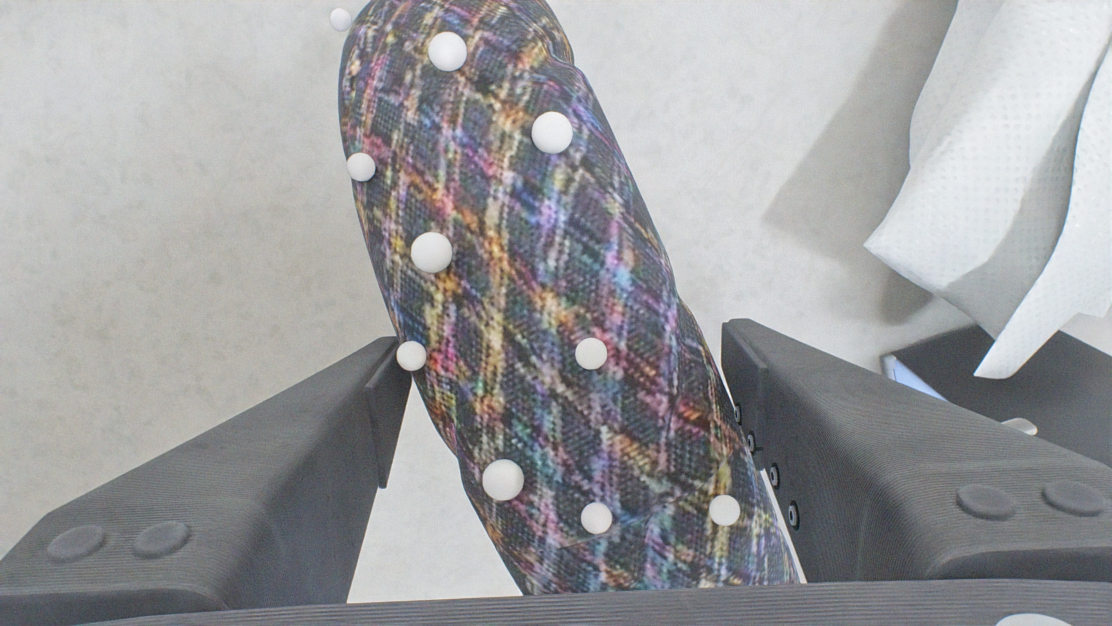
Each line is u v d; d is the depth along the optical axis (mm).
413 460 320
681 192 291
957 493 69
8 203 284
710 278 301
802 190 292
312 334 302
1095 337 314
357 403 109
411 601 55
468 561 335
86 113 276
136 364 304
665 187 290
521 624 53
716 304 304
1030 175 229
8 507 323
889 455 78
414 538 330
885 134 287
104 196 284
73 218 286
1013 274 242
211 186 285
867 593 54
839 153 289
